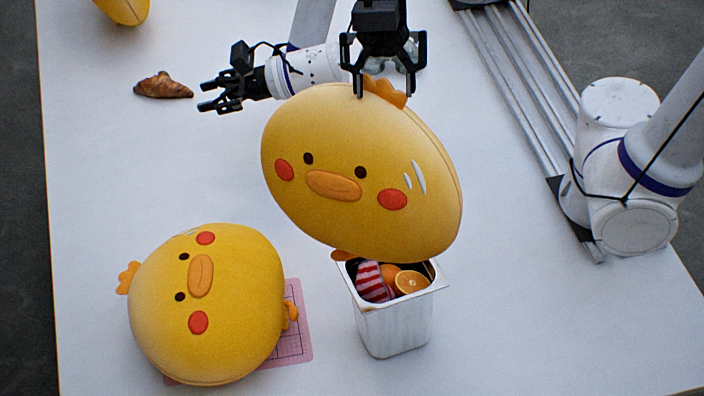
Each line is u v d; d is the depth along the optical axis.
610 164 1.979
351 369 2.088
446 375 2.065
